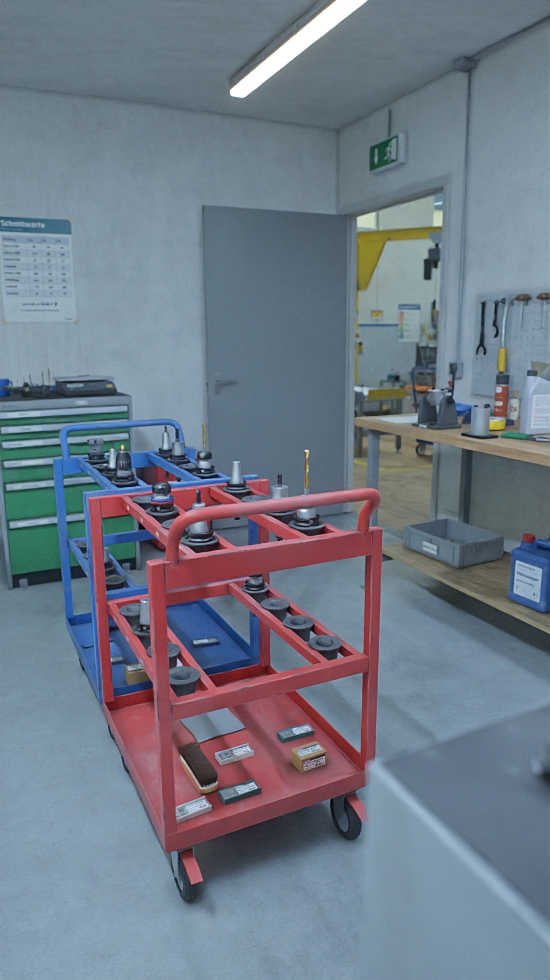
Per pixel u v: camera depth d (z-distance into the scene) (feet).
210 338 14.270
